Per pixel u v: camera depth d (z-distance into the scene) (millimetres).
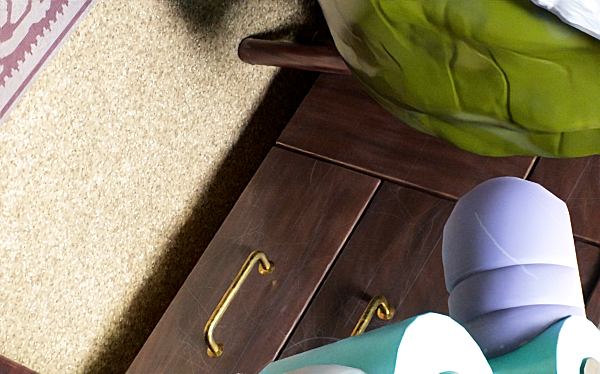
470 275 135
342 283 1362
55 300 1395
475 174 1399
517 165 1389
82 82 1344
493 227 135
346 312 1338
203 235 1608
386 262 1362
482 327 132
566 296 133
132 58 1404
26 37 1249
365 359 89
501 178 141
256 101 1633
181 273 1588
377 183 1431
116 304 1491
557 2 847
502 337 131
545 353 127
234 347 1352
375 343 90
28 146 1299
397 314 1319
